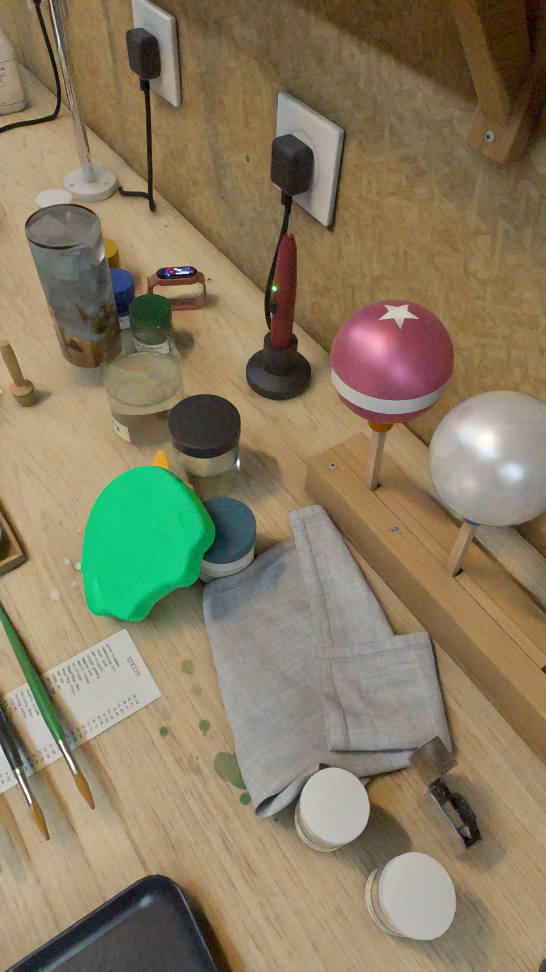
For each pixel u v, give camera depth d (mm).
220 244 765
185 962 362
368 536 498
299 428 606
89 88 877
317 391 636
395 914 327
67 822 404
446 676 469
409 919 326
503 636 440
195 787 419
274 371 617
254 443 593
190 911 359
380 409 385
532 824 413
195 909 380
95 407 612
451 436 343
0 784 415
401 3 407
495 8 296
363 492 508
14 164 868
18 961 344
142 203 823
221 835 403
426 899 332
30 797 391
